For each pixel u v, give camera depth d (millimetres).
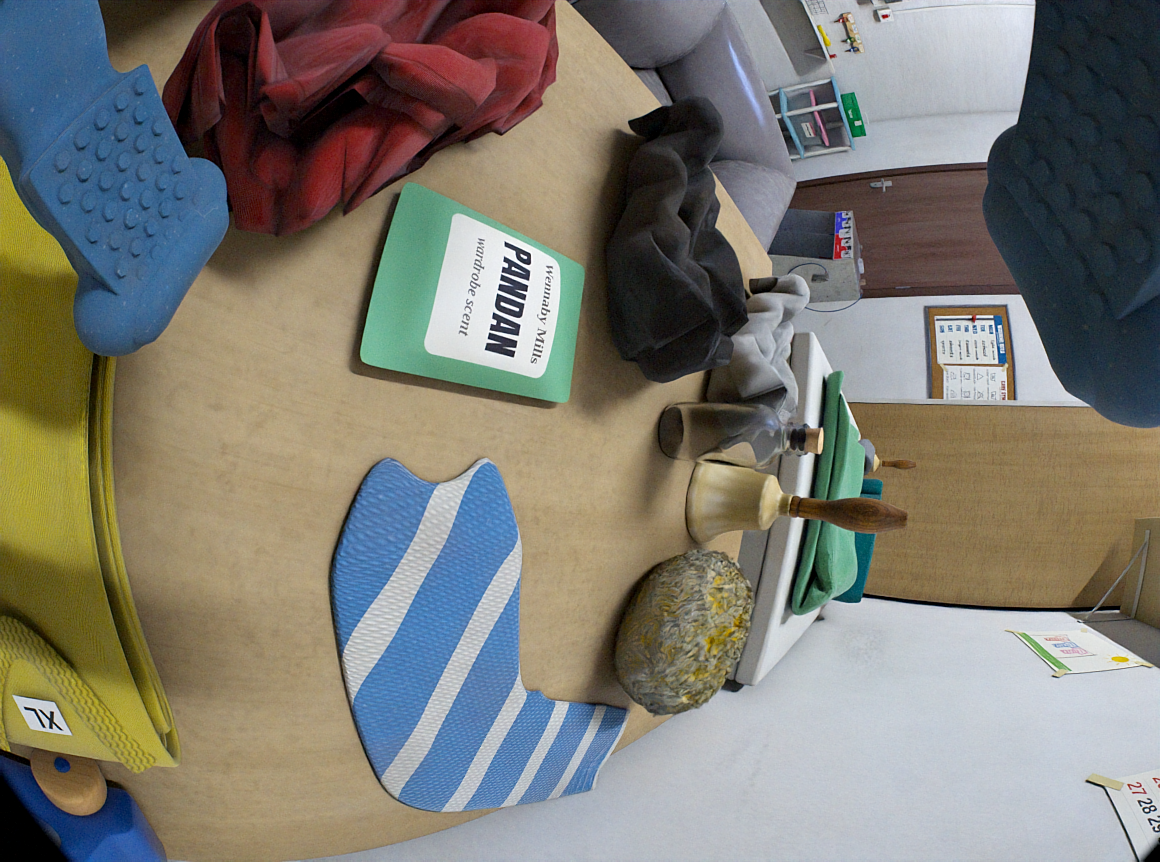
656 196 199
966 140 1741
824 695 373
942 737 226
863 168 2215
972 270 1663
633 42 718
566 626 204
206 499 84
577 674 210
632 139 246
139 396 68
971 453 828
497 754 156
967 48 1292
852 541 615
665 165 202
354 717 108
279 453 105
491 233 151
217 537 85
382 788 109
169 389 76
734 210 377
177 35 51
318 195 84
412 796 116
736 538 387
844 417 474
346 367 123
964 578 741
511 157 173
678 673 201
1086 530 533
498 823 152
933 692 331
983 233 1638
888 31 1483
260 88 54
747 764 245
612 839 153
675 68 985
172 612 67
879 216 2092
